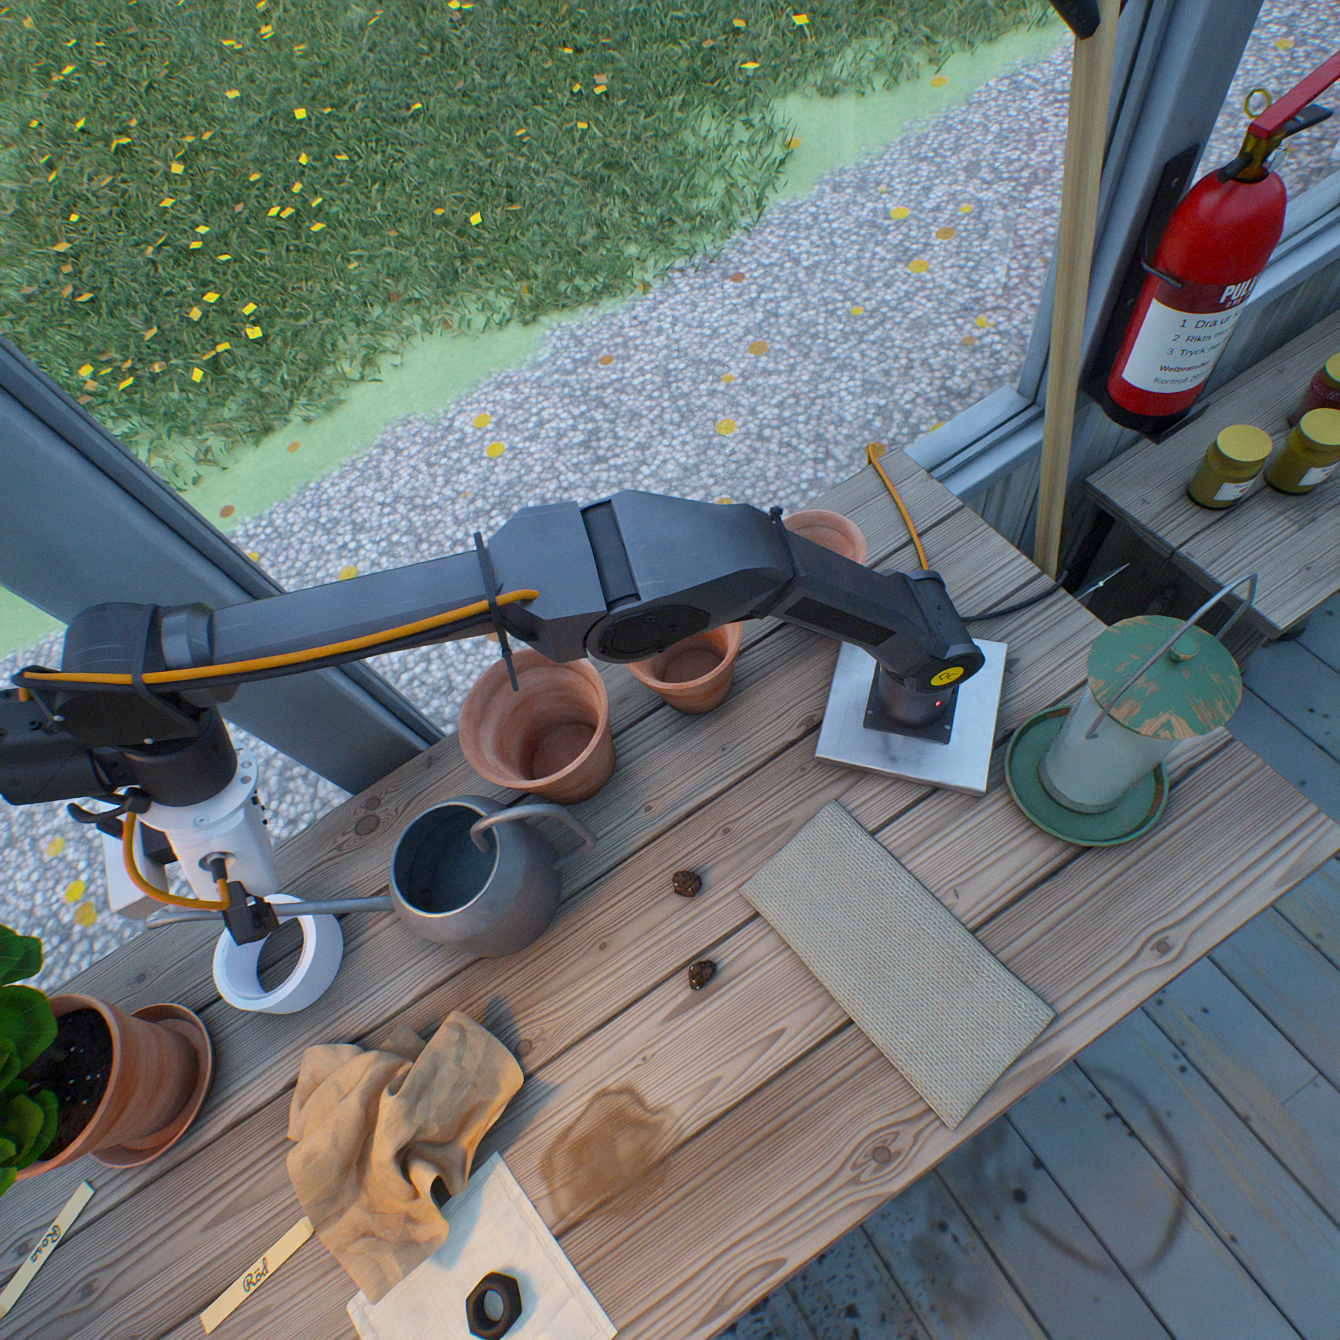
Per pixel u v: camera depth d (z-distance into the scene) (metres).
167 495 0.556
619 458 2.076
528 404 2.232
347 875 0.782
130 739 0.425
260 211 2.785
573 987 0.695
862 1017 0.634
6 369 0.445
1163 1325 1.132
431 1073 0.625
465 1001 0.706
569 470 2.089
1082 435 1.211
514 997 0.700
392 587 0.427
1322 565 1.134
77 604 0.536
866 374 2.055
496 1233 0.620
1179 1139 1.225
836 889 0.687
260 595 0.648
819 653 0.800
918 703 0.677
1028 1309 1.166
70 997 0.642
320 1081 0.679
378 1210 0.637
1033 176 2.285
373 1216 0.633
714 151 2.549
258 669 0.418
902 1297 1.198
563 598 0.423
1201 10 0.706
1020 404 1.155
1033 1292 1.174
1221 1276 1.145
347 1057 0.682
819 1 2.827
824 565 0.510
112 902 0.513
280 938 0.765
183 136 3.053
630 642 0.454
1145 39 0.746
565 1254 0.606
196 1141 0.693
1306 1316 1.111
